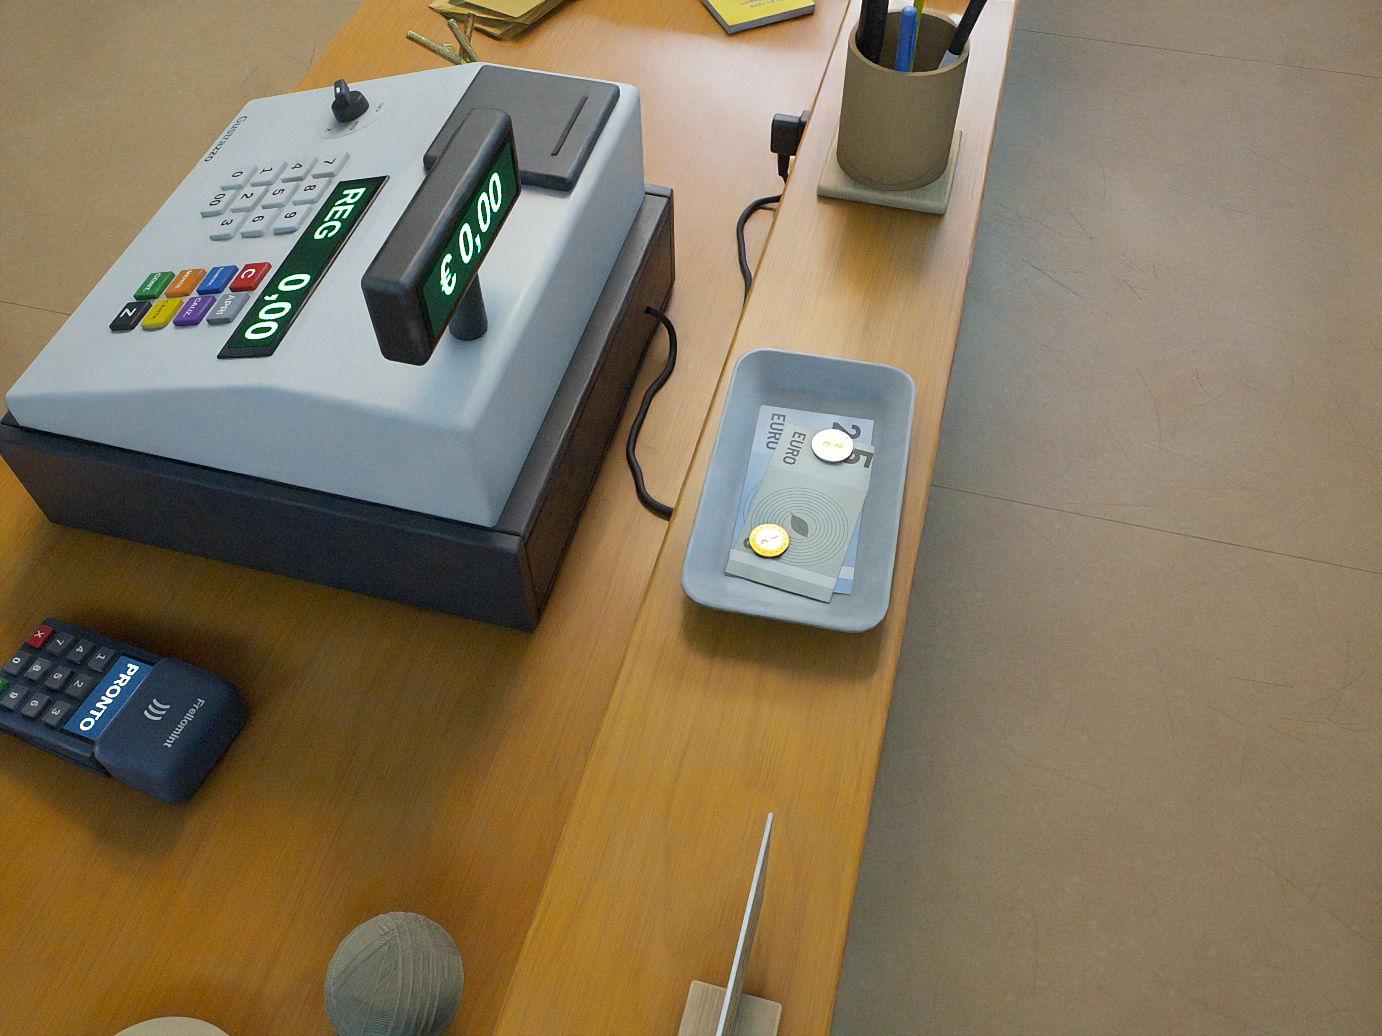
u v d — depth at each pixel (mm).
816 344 790
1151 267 2421
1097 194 2563
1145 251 2450
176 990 693
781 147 1054
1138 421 2170
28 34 2978
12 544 888
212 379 726
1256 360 2260
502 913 718
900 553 687
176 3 3060
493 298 747
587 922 561
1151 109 2747
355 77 1251
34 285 2417
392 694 809
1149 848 1685
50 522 900
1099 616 1919
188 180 928
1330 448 2127
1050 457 2121
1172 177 2596
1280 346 2282
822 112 946
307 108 947
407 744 786
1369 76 2819
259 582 866
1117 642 1889
